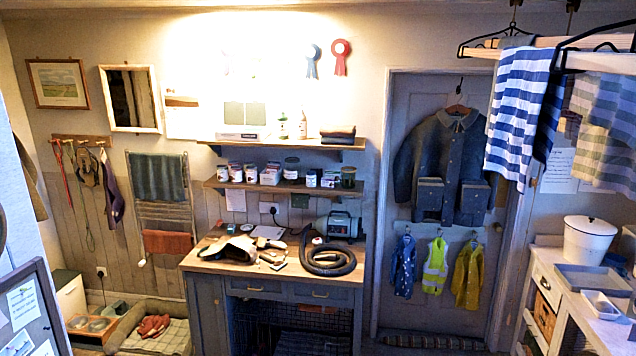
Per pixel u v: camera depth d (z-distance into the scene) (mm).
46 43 2552
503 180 2441
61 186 2919
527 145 900
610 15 1974
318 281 2121
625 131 936
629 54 580
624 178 1010
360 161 2456
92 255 3095
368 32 2195
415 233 2666
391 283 2774
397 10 2122
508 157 1038
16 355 957
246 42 2323
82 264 3144
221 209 2749
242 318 2628
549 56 824
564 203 2327
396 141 2475
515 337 2641
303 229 2521
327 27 2223
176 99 2521
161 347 2693
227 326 2368
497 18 2063
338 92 2335
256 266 2227
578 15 1997
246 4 2203
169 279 3043
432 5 2074
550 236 2385
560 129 1609
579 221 2194
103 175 2728
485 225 2562
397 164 2473
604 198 2279
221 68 2408
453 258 2694
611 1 1934
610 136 972
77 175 2771
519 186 944
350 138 2195
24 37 2564
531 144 886
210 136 2425
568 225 2184
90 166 2707
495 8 2040
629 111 923
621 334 1674
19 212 962
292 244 2472
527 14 2034
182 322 2923
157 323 2804
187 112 2538
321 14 2198
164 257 2979
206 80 2450
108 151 2747
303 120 2292
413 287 2824
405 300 2873
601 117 1030
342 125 2399
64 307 2868
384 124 2332
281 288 2218
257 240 2462
